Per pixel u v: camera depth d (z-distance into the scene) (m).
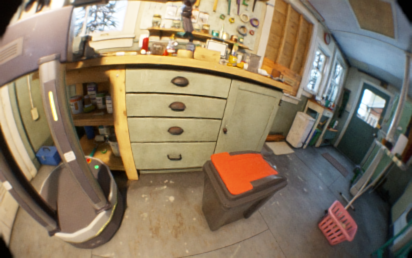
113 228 0.487
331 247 0.503
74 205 0.365
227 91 0.765
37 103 0.500
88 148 0.838
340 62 1.741
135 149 0.781
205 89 0.719
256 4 0.860
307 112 2.077
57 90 0.169
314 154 1.905
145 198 0.808
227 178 0.495
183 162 0.970
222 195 0.483
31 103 0.401
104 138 0.968
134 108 0.644
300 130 1.811
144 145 0.788
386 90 0.895
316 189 1.144
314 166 1.568
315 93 1.928
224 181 0.482
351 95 1.974
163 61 0.525
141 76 0.567
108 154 0.863
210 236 0.672
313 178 1.318
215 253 0.574
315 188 1.158
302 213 0.864
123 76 0.531
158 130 0.766
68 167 0.263
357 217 0.692
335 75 1.919
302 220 0.799
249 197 0.491
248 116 0.927
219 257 0.553
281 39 1.225
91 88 0.728
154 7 0.680
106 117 0.670
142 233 0.585
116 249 0.432
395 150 0.318
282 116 1.896
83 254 0.290
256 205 0.707
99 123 0.654
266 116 0.983
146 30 0.814
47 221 0.164
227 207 0.449
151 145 0.806
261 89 0.826
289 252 0.563
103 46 0.725
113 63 0.441
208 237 0.664
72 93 0.807
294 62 1.475
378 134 1.282
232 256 0.564
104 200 0.440
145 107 0.664
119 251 0.430
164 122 0.751
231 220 0.720
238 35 1.050
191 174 1.118
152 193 0.861
